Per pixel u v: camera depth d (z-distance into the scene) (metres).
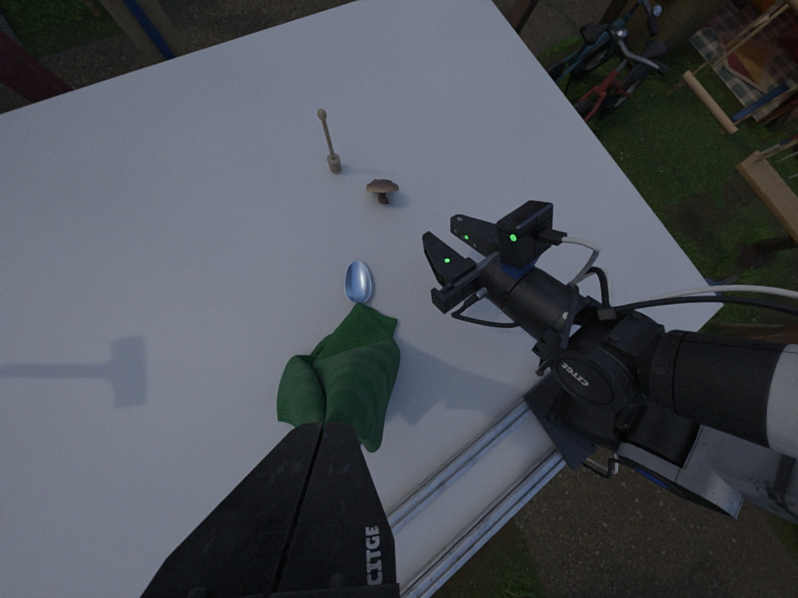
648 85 1.808
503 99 0.502
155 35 0.573
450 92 0.486
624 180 0.511
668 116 1.789
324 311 0.380
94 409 0.318
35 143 0.363
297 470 0.106
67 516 0.296
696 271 0.497
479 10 0.535
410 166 0.445
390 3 0.503
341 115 0.443
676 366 0.152
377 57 0.476
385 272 0.405
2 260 0.332
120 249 0.355
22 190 0.349
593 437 0.329
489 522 0.344
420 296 0.406
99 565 0.293
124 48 1.294
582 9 1.855
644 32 1.647
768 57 2.068
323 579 0.073
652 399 0.165
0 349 0.315
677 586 1.224
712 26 2.028
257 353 0.357
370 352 0.272
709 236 1.647
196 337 0.349
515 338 0.417
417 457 0.364
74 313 0.333
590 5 1.876
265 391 0.350
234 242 0.379
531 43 1.718
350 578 0.074
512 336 0.417
